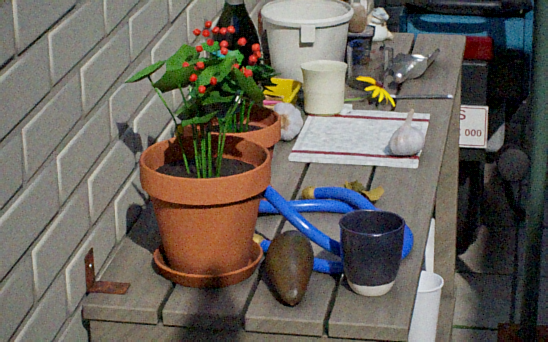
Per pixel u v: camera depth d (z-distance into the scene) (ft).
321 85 8.133
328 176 7.372
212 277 6.133
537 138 10.325
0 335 5.161
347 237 5.983
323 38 8.608
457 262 12.297
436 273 10.143
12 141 5.213
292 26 8.550
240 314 5.977
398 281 6.222
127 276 6.305
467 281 11.956
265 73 6.761
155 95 7.206
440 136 7.899
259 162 6.325
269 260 6.098
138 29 6.818
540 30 10.046
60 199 5.803
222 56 7.352
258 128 7.017
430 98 8.504
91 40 6.096
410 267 6.351
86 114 6.073
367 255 5.962
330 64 8.332
